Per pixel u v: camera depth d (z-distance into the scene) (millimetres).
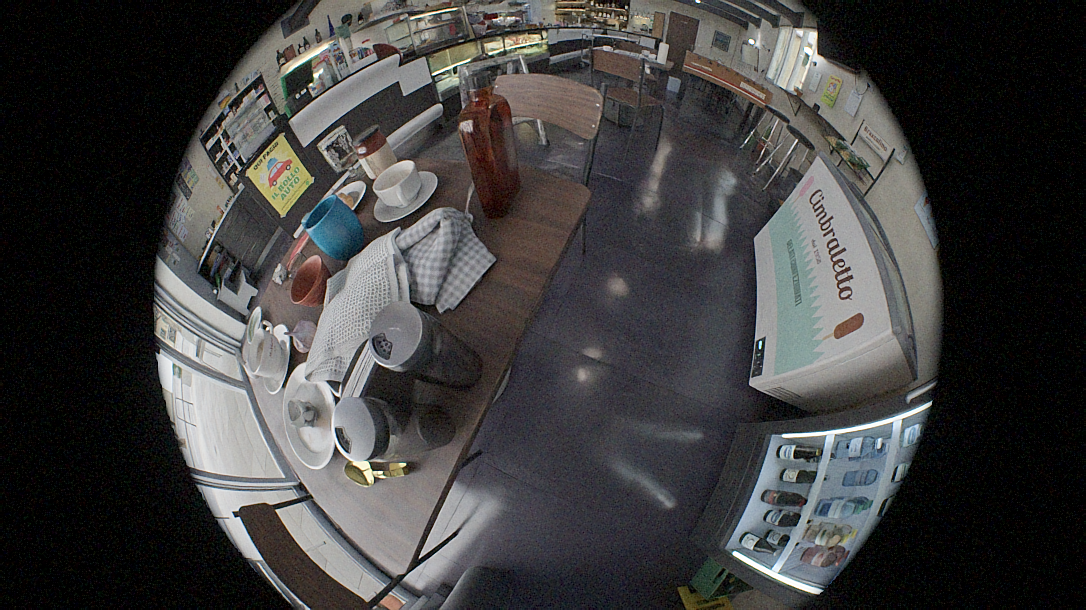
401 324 140
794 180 1020
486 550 657
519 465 836
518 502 768
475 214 362
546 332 1063
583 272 1180
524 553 657
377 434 114
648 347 1021
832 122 527
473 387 257
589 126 592
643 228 1295
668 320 1068
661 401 921
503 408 934
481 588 452
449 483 215
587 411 922
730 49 2620
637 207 1366
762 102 1616
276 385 230
